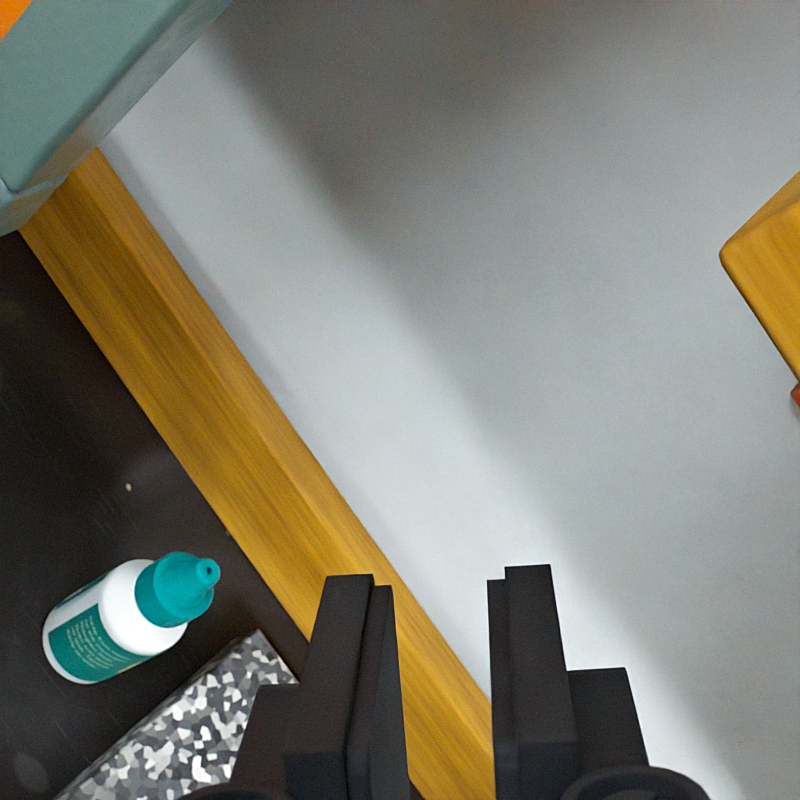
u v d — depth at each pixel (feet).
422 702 1.803
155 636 1.501
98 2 0.927
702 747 1.699
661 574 1.605
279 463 1.745
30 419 1.752
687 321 1.420
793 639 1.531
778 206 0.482
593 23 1.322
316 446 1.867
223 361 1.747
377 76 1.510
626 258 1.429
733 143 1.293
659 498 1.554
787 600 1.511
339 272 1.687
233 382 1.744
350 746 0.356
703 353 1.427
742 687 1.612
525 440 1.635
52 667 1.635
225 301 1.839
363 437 1.802
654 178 1.364
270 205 1.704
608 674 0.429
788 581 1.498
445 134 1.493
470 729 1.771
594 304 1.482
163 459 1.862
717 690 1.638
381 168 1.569
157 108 1.743
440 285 1.600
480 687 1.903
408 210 1.575
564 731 0.346
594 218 1.429
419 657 1.763
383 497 1.835
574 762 0.343
